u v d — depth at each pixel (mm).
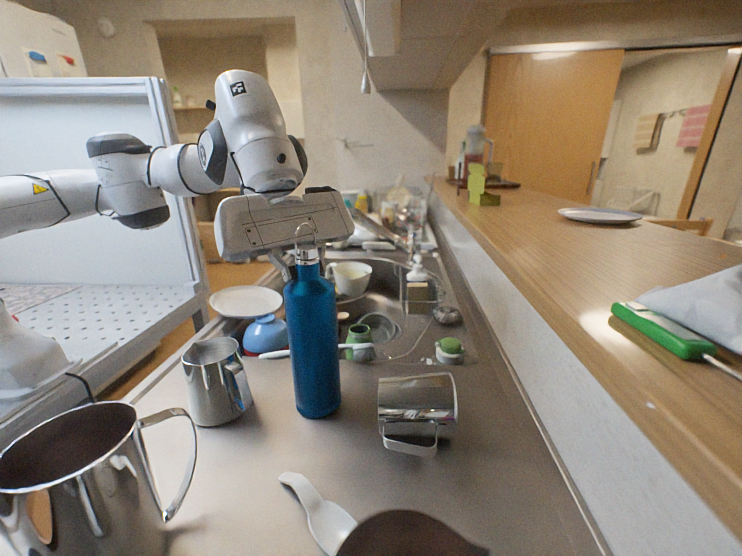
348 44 2137
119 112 1055
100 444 343
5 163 1136
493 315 674
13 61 1360
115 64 2284
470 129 1639
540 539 355
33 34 1431
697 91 3677
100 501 274
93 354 807
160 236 1188
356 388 581
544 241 609
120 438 346
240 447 468
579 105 3136
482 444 468
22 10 1393
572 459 368
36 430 303
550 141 3255
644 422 229
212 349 547
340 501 394
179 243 1192
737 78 3025
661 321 290
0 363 661
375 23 828
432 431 443
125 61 2273
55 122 1079
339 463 442
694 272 447
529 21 2985
